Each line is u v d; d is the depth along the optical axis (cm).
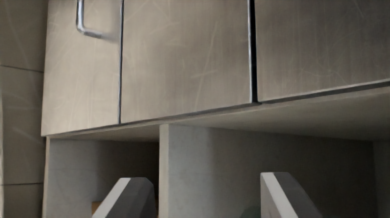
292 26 27.1
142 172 83.0
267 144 55.0
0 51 76.7
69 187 71.5
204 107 33.8
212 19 34.0
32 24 81.8
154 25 41.5
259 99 28.9
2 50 77.0
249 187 51.2
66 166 71.5
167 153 42.4
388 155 77.5
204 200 45.3
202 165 45.7
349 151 72.4
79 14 50.1
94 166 75.4
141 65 42.9
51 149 69.9
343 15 24.1
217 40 33.2
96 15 53.9
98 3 53.7
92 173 75.0
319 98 27.0
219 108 32.5
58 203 69.7
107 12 51.2
